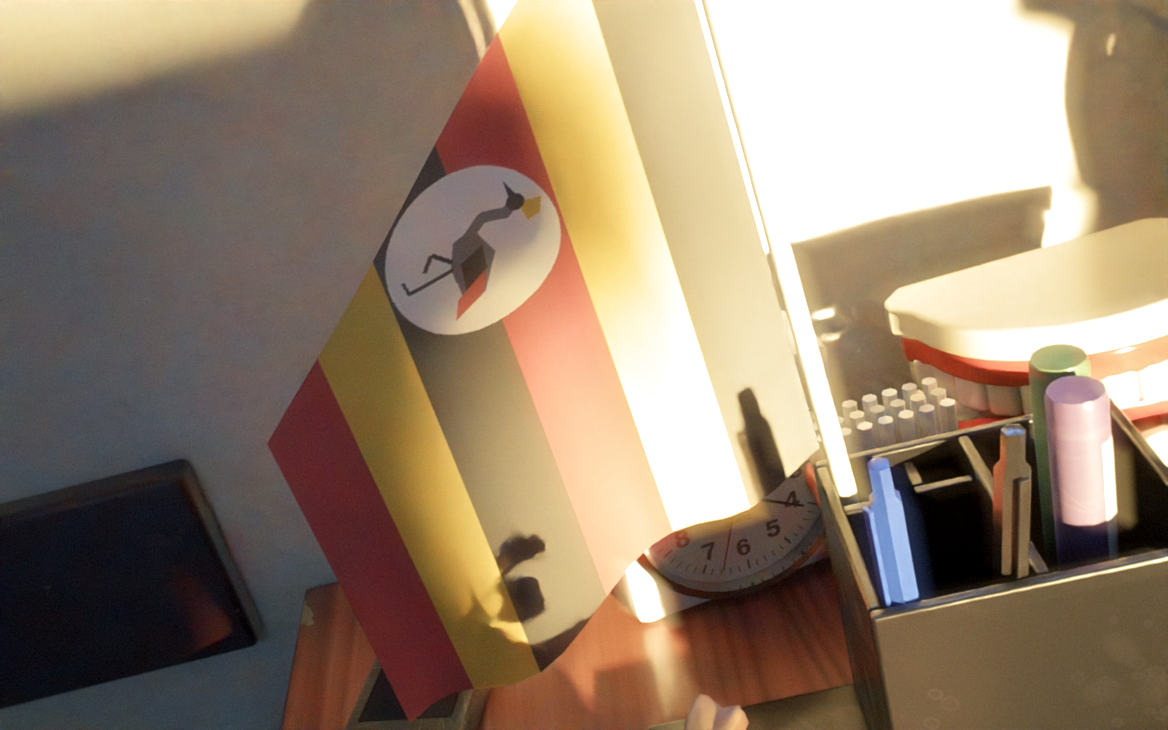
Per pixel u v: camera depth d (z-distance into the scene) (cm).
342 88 52.7
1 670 61.9
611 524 42.0
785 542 53.4
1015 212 57.8
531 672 41.6
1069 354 37.5
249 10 51.0
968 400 47.2
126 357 57.2
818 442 44.3
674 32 34.9
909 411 44.6
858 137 55.6
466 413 38.2
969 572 42.1
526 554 40.1
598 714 49.9
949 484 40.6
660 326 38.2
